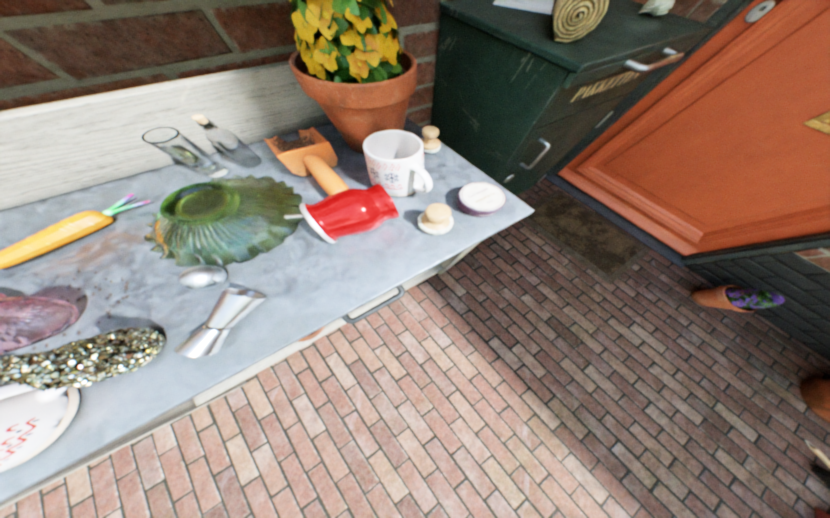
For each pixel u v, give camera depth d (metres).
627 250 1.285
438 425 0.857
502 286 1.147
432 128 0.375
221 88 0.311
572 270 1.216
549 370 0.973
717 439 0.888
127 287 0.267
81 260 0.281
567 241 1.291
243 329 0.254
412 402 0.888
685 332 1.089
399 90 0.277
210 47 0.313
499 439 0.849
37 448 0.191
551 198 1.451
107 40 0.265
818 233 0.865
